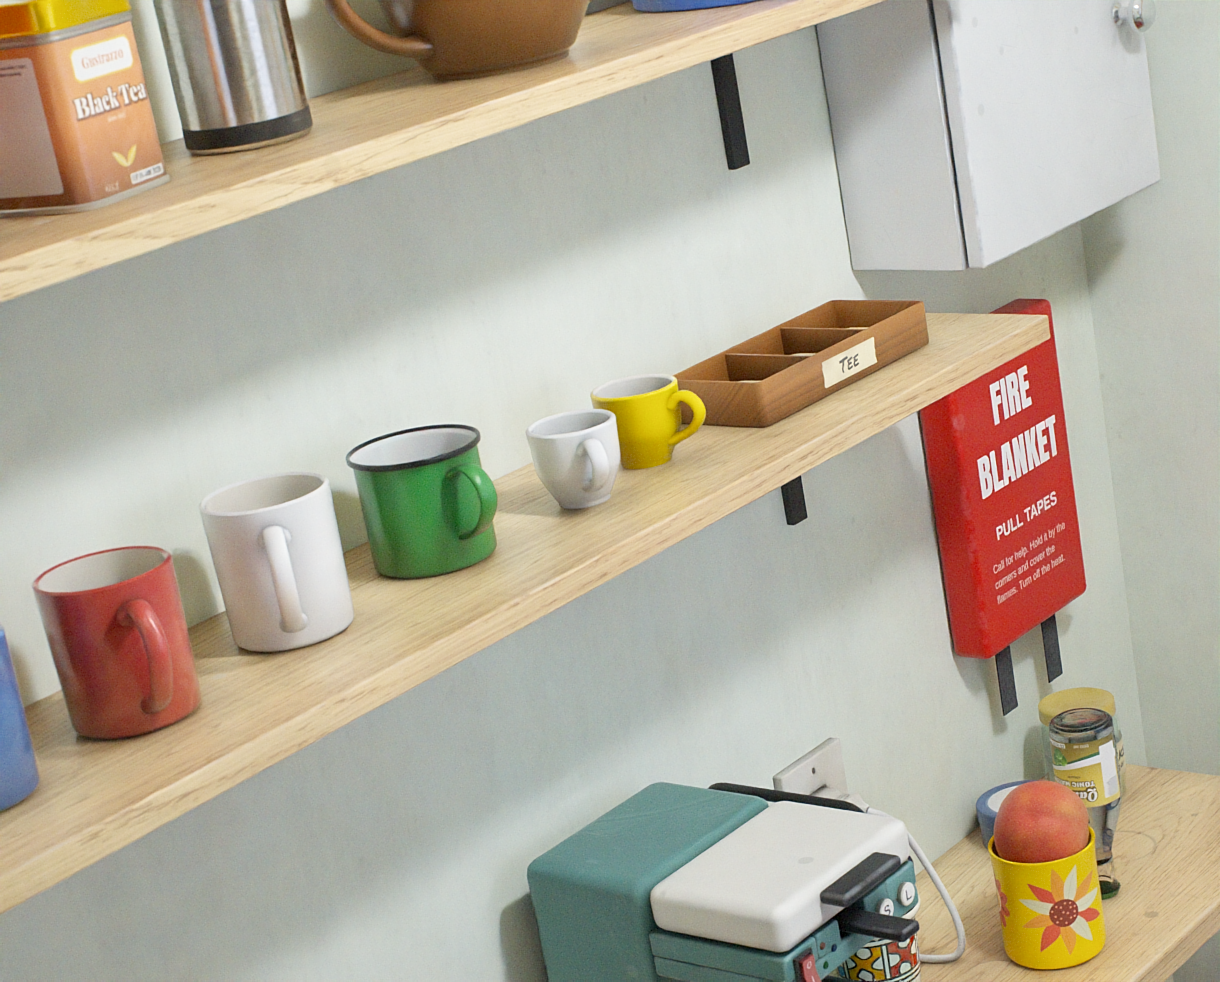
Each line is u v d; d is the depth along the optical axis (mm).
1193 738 2665
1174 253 2480
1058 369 2439
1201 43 2387
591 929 1904
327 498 1627
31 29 1416
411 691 1872
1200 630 2613
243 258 1721
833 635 2266
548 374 1959
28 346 1595
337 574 1636
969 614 2378
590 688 2023
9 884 1369
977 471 2345
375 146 1531
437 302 1863
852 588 2282
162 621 1519
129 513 1664
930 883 2369
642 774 2079
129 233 1397
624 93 2001
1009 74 2171
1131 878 2315
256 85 1557
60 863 1393
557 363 1966
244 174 1482
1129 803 2460
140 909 1696
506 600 1655
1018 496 2401
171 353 1681
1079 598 2581
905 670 2355
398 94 1700
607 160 1992
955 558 2365
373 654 1599
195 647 1666
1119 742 2457
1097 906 2179
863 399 1966
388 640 1619
